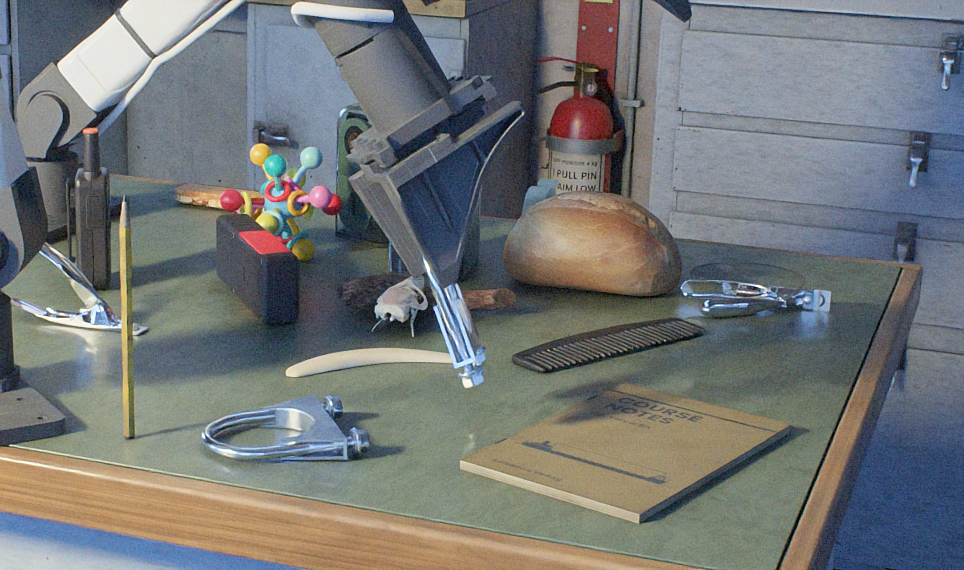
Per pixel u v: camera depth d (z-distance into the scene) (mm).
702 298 1488
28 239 1163
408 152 1127
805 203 2744
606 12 3844
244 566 1142
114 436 1152
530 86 3929
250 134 3706
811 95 2698
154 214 1730
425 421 1193
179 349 1328
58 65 1594
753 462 1135
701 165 2787
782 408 1235
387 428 1178
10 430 1132
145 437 1152
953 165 2649
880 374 1315
